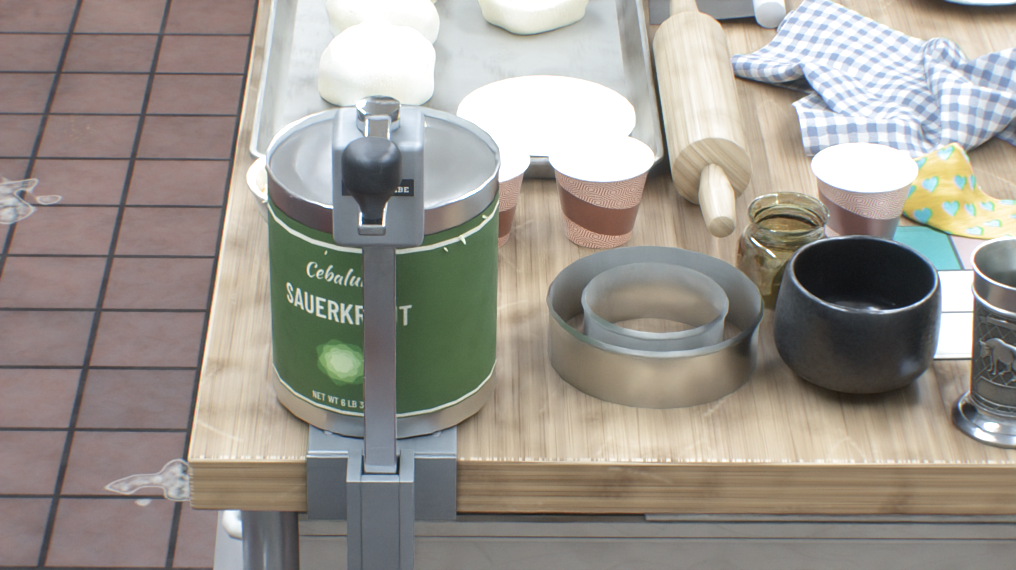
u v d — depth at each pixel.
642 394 1.864
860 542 2.067
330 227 1.740
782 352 1.880
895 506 1.835
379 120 1.631
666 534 2.060
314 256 1.757
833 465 1.817
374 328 1.715
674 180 2.111
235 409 1.857
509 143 2.070
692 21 2.280
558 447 1.824
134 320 3.702
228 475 1.812
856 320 1.827
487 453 1.816
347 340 1.780
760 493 1.827
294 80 2.304
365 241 1.667
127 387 3.553
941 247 2.074
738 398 1.883
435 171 1.786
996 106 2.200
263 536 1.876
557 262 2.045
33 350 3.629
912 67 2.349
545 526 2.054
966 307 1.996
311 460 1.801
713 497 1.828
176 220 3.952
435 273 1.760
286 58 2.339
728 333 1.959
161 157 4.124
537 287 2.011
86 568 3.202
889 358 1.843
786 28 2.398
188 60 4.425
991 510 1.838
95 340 3.654
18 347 3.634
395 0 2.325
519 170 2.063
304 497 1.822
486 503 1.828
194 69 4.396
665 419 1.857
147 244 3.888
